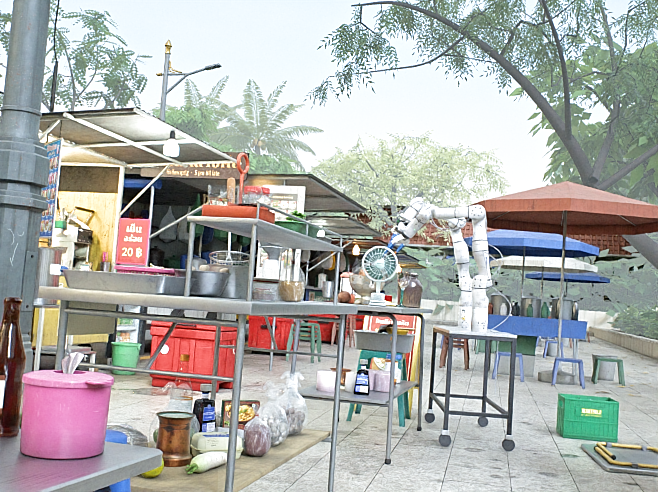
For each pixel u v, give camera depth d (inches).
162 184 357.82
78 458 44.68
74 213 274.33
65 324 81.54
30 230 163.21
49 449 44.09
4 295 159.36
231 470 75.44
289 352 119.22
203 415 105.66
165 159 262.57
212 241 436.72
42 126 216.99
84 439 44.86
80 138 232.42
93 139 234.08
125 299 77.59
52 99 211.39
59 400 44.22
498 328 369.50
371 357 209.80
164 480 80.61
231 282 95.13
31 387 44.68
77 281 80.77
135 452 47.57
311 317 118.72
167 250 443.23
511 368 171.31
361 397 152.00
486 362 203.92
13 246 160.49
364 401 149.82
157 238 445.45
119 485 68.70
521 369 343.51
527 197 326.97
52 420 44.15
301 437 110.76
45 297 79.91
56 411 44.18
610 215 379.19
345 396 151.79
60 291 79.52
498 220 400.78
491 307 377.97
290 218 94.43
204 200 383.27
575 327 361.03
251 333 392.02
